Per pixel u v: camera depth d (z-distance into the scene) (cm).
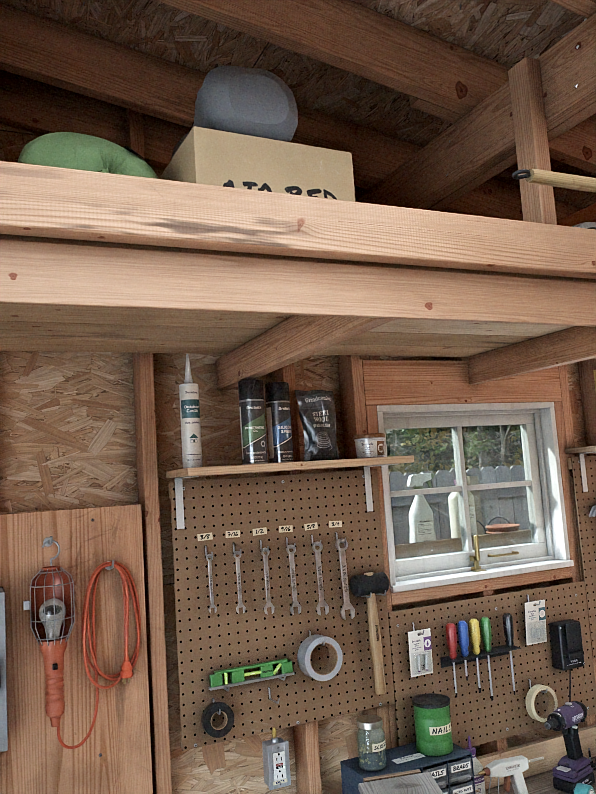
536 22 153.2
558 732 235.4
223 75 119.3
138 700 172.2
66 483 181.9
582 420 257.5
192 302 105.9
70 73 165.8
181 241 103.2
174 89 176.1
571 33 135.1
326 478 199.8
